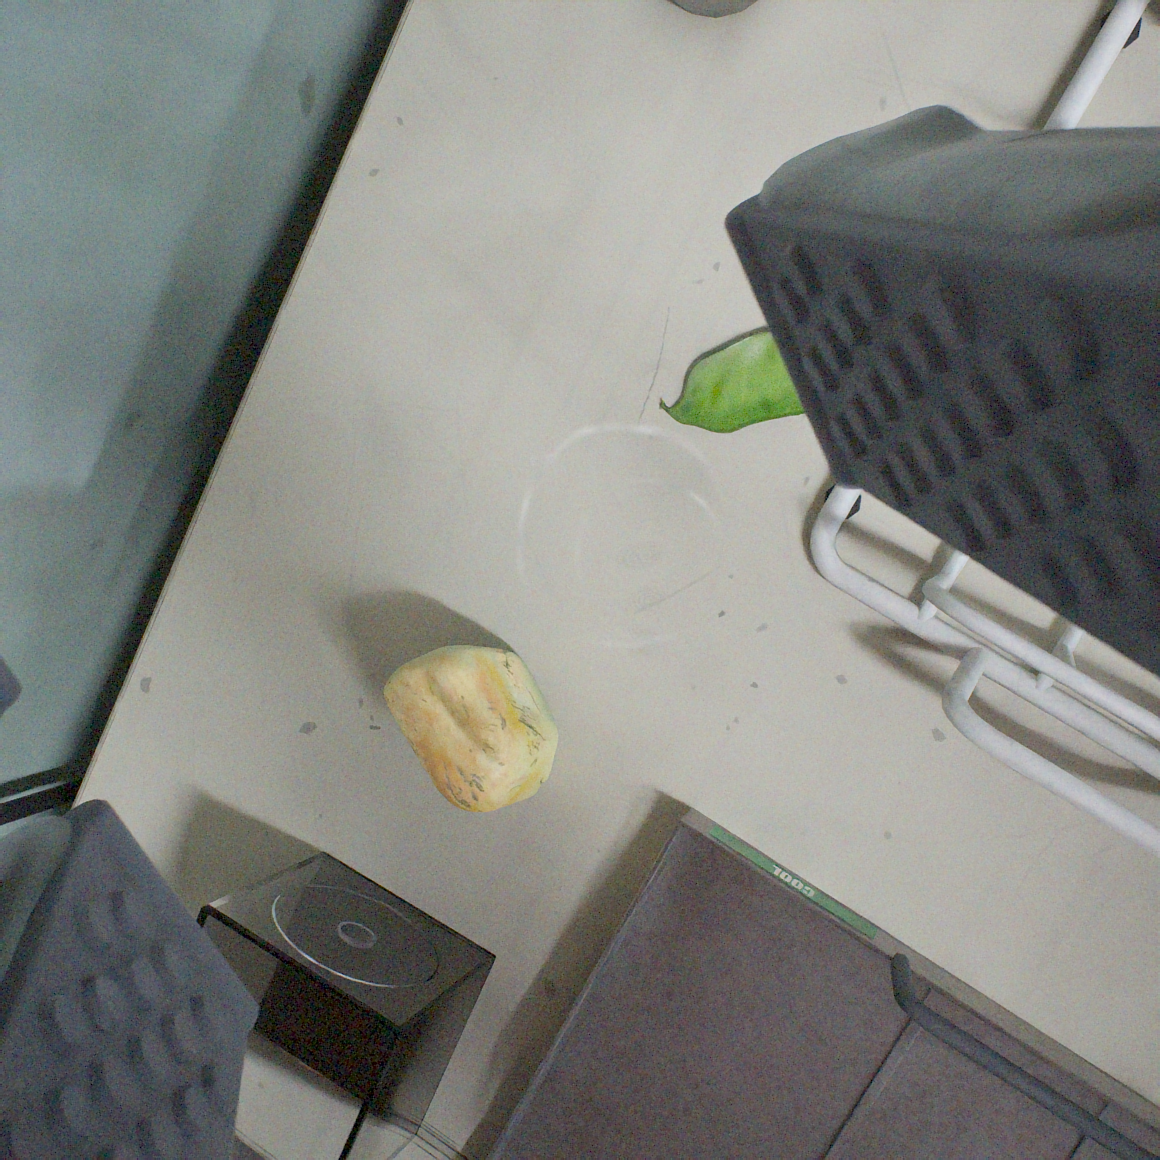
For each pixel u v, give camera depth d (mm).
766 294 76
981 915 422
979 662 399
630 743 457
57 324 472
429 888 484
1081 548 52
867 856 432
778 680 439
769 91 431
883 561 426
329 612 492
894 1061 429
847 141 70
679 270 443
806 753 437
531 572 465
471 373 469
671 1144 457
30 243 443
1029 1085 373
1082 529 52
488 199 464
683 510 447
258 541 500
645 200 446
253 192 532
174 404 554
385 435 481
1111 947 410
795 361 78
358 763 491
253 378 498
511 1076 477
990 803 419
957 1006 424
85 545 548
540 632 465
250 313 570
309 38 517
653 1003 457
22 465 492
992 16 408
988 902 421
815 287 67
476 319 468
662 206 444
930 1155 429
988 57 409
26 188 431
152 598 610
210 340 555
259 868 507
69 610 559
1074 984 414
